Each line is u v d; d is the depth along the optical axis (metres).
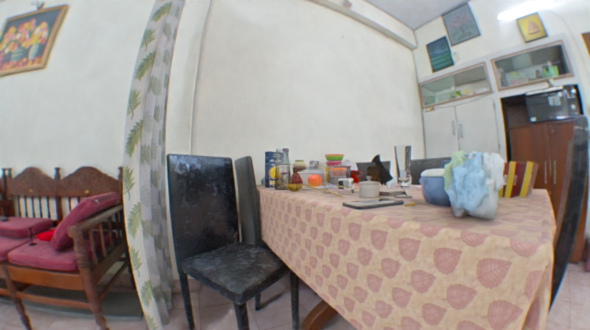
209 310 0.999
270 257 0.861
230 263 0.780
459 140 1.967
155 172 0.890
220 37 1.382
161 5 0.698
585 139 0.121
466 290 0.184
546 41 0.818
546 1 0.627
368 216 0.376
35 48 0.671
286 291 1.277
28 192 0.717
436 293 0.224
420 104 2.450
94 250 0.646
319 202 0.556
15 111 0.658
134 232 0.660
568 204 0.152
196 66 1.221
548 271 0.099
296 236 0.667
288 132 1.623
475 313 0.161
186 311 0.788
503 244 0.155
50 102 0.826
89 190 0.959
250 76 1.492
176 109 1.176
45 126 0.819
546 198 0.319
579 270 0.532
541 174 1.026
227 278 0.651
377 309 0.326
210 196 0.964
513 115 1.570
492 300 0.146
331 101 1.802
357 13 1.877
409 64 2.400
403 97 2.278
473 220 0.254
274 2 1.572
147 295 0.651
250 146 1.495
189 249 0.822
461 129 1.932
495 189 0.238
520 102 1.420
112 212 0.867
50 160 0.851
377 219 0.353
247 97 1.484
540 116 0.992
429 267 0.244
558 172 0.876
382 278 0.326
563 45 0.660
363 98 1.974
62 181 0.863
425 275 0.247
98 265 0.651
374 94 2.047
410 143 2.302
